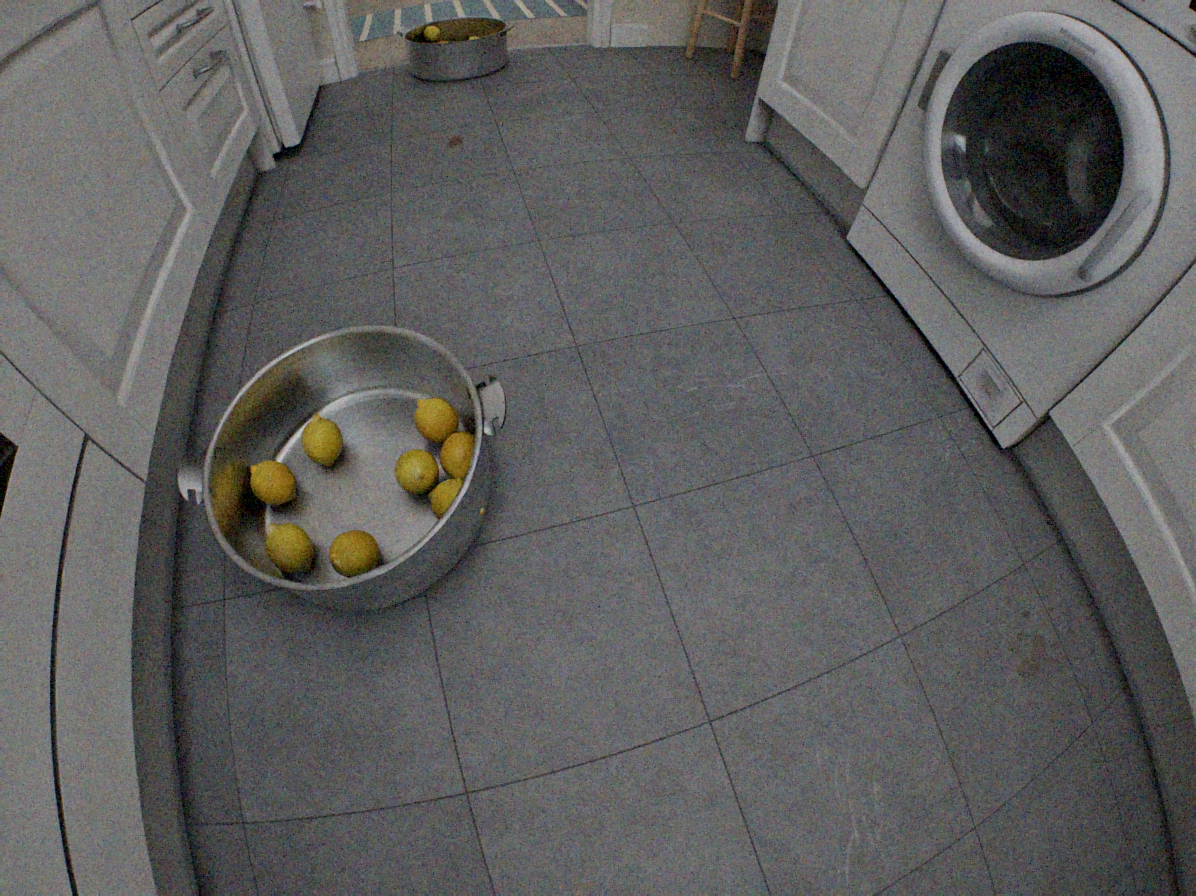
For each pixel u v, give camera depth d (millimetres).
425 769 515
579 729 554
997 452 799
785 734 556
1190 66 269
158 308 595
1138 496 514
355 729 531
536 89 1454
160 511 612
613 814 503
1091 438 588
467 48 1398
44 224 347
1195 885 291
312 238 1004
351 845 456
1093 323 558
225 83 829
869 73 819
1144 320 465
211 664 546
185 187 682
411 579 570
